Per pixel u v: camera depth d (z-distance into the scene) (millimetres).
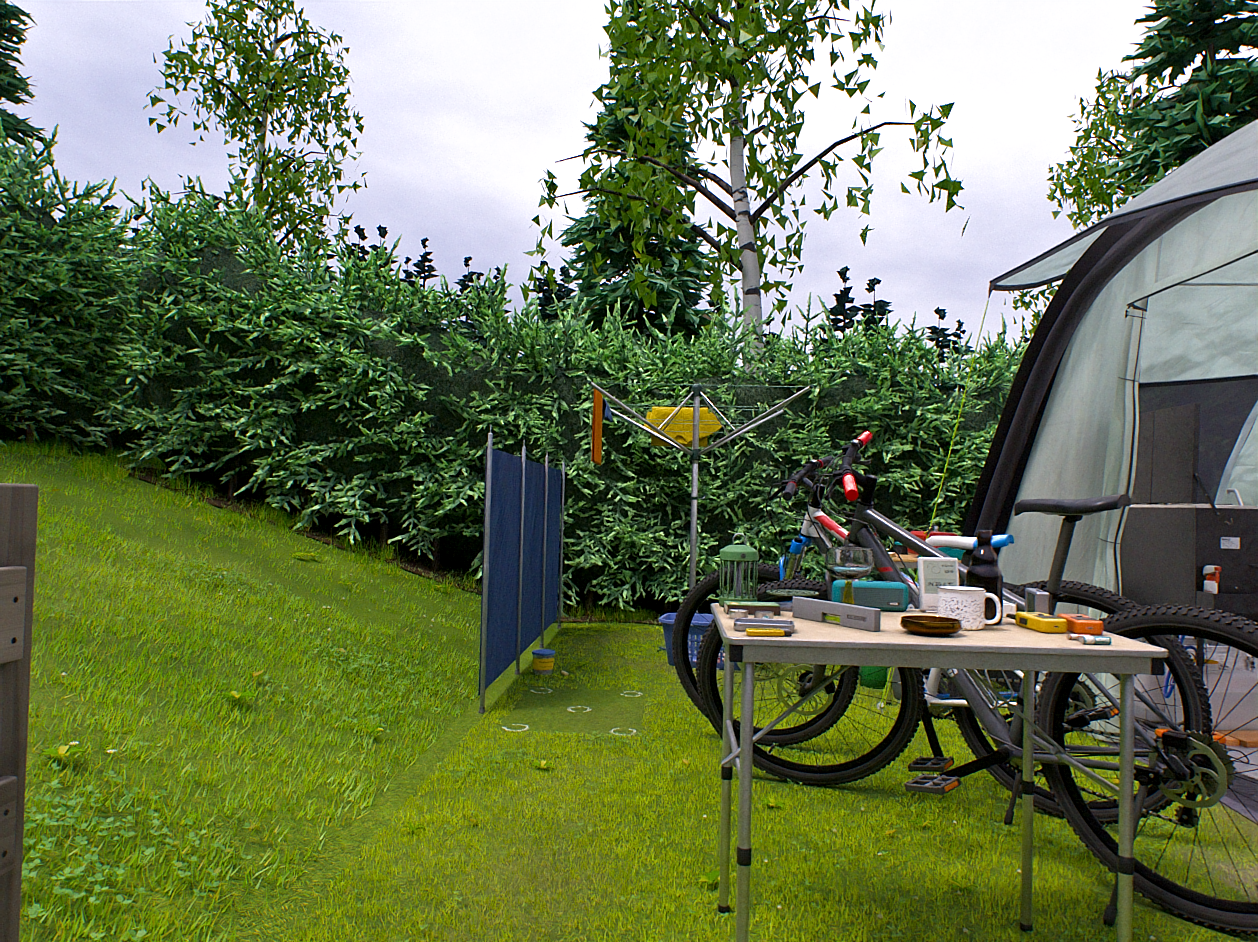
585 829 2488
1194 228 3416
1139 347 3679
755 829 2524
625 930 1905
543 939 1856
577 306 18898
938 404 6937
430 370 7469
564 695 4228
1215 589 3530
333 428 7501
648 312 18997
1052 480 4426
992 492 4880
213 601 4213
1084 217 20962
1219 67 12535
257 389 7058
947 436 7052
